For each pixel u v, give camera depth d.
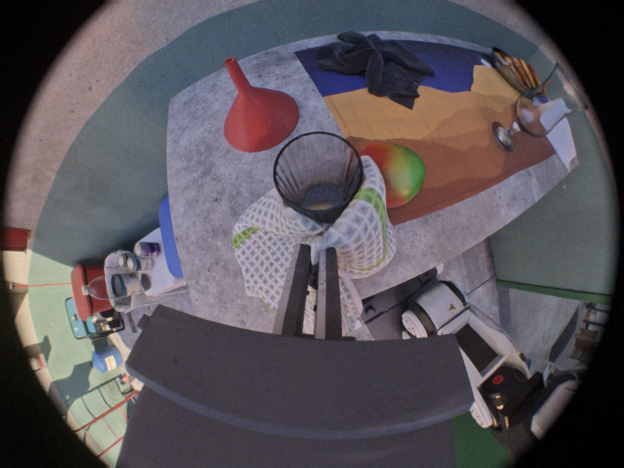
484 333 0.299
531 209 0.543
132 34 0.093
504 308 0.888
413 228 0.213
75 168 0.226
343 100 0.235
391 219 0.215
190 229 0.237
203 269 0.230
